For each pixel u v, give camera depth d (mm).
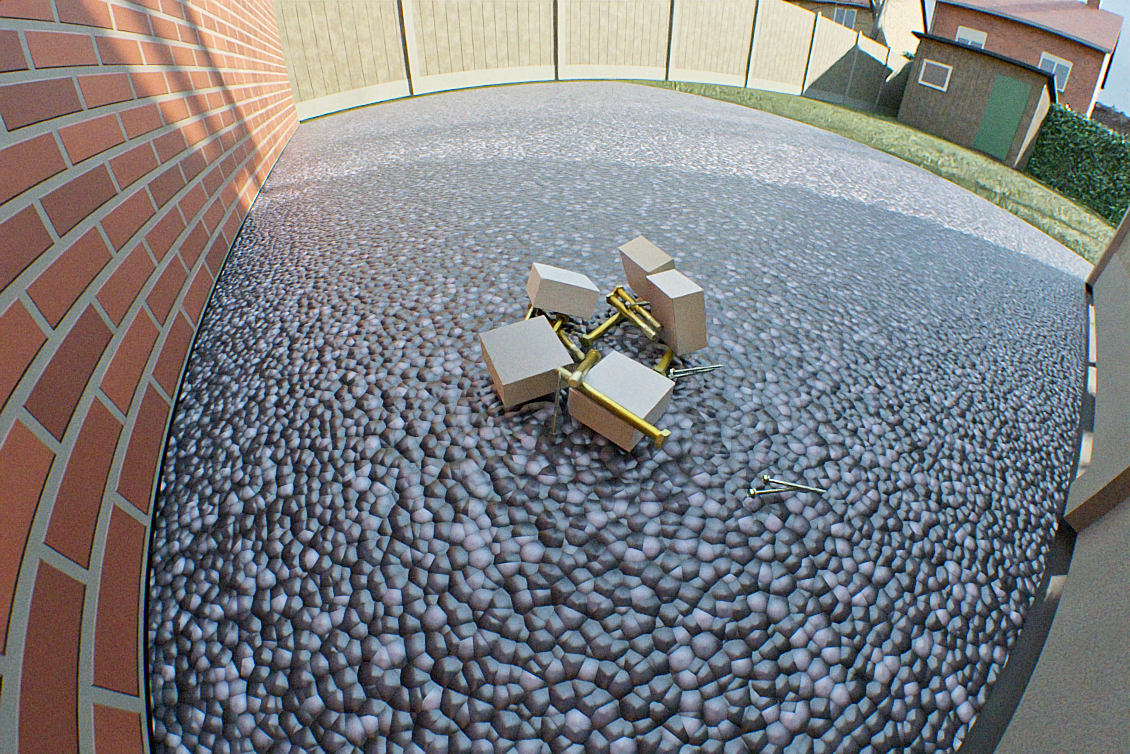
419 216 949
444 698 266
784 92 6198
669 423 477
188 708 216
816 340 596
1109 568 199
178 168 613
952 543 337
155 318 473
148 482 360
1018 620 256
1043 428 445
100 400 308
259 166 1362
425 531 376
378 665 281
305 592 320
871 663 266
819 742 226
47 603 152
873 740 217
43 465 199
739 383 525
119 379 354
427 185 1139
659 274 542
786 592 327
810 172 1407
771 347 580
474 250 797
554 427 447
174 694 221
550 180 1131
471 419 481
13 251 186
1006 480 386
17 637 109
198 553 330
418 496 405
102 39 290
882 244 914
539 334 487
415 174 1243
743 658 287
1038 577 283
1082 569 245
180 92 619
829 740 226
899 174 1707
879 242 922
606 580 345
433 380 528
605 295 672
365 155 1559
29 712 87
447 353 567
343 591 325
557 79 4471
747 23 4902
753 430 468
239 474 409
